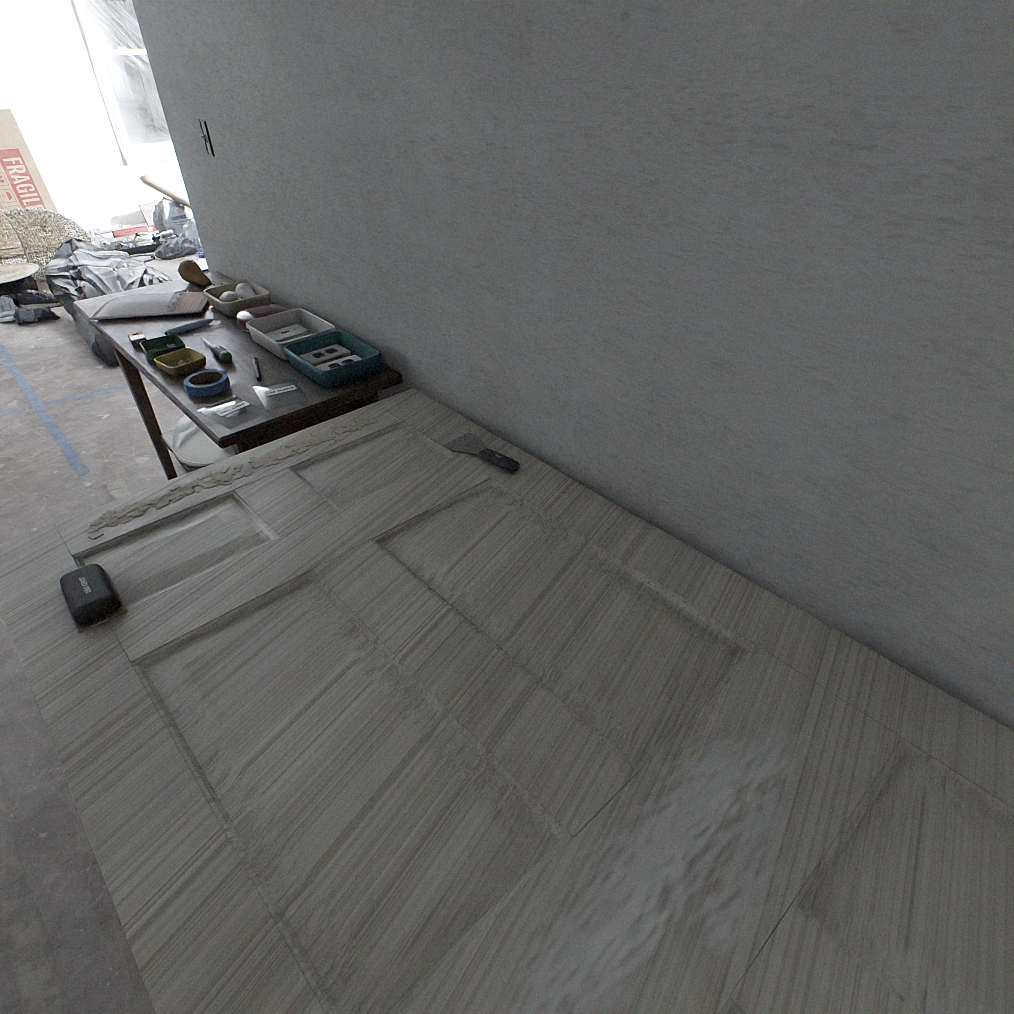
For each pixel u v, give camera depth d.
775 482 0.980
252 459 1.336
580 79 0.943
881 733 0.822
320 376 1.561
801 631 0.960
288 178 1.712
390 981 0.616
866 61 0.682
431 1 1.092
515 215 1.153
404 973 0.622
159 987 0.605
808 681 0.887
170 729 0.829
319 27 1.347
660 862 0.695
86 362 3.504
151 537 1.148
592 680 0.892
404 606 1.001
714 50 0.790
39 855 1.426
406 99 1.240
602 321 1.104
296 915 0.663
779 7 0.720
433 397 1.624
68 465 2.687
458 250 1.311
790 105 0.753
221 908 0.659
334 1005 0.600
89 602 0.963
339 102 1.404
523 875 0.693
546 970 0.616
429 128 1.226
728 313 0.922
